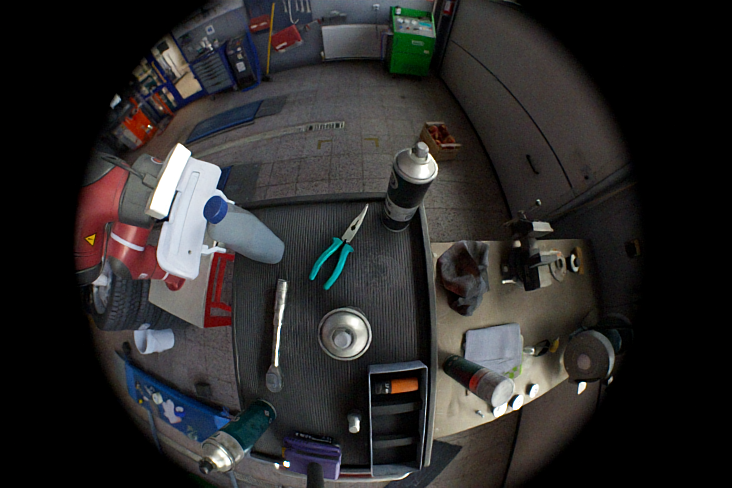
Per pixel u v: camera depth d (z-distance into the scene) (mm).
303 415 312
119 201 109
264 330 370
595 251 617
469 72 1538
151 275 424
